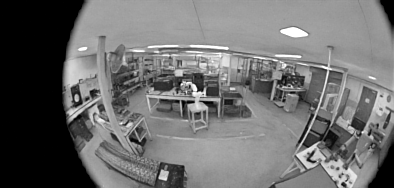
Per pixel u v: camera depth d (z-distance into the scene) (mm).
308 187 390
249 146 2165
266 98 5563
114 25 364
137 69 4113
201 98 2947
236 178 1313
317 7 274
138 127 1479
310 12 345
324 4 224
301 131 2661
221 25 892
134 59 4013
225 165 1594
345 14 184
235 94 3487
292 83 5679
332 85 2805
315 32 566
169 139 1966
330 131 1651
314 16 364
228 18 700
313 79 4889
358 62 642
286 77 5146
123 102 2358
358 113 1884
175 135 2158
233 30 1045
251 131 2748
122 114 1195
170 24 783
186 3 436
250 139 2415
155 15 509
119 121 1071
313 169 567
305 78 5563
